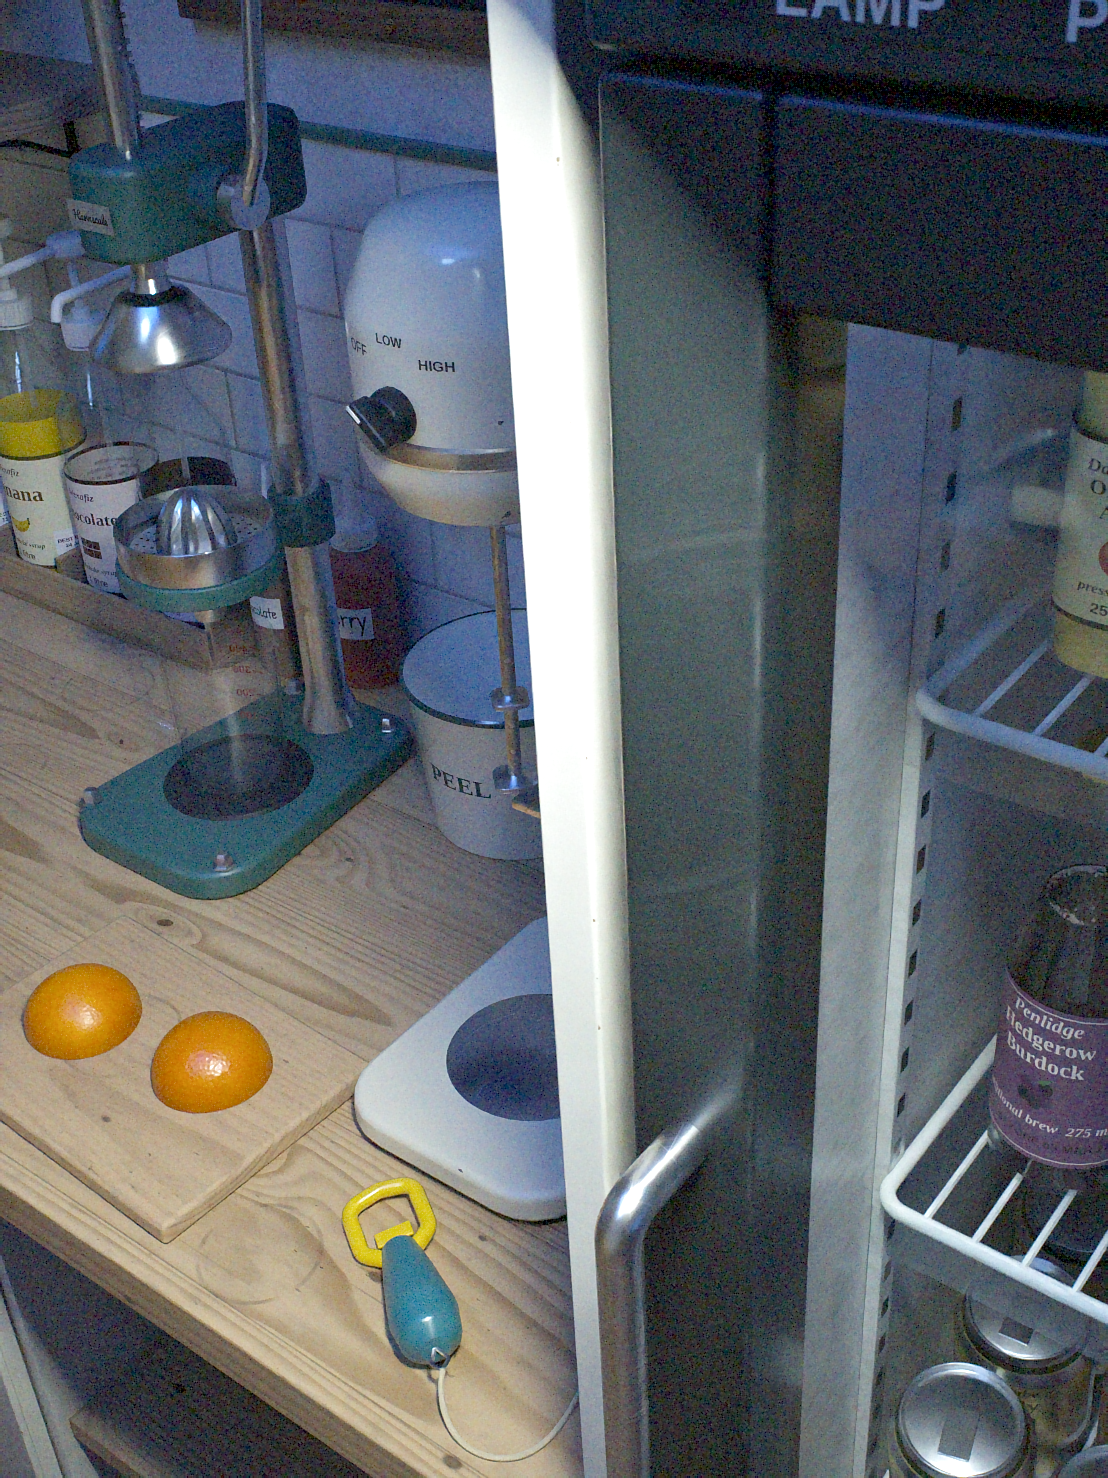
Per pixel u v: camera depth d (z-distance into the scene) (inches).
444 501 32.37
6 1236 49.26
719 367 17.70
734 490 18.32
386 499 58.75
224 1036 43.02
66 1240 41.12
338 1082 43.37
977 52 14.52
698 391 18.01
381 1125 41.43
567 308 19.17
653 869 21.90
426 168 50.95
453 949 48.32
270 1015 45.52
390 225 31.11
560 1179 39.69
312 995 47.03
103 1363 54.41
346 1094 43.48
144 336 44.78
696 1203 24.67
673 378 18.12
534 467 20.53
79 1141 42.14
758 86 16.12
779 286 16.83
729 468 18.23
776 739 20.15
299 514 51.60
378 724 55.99
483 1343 37.54
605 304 19.70
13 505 64.16
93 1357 53.93
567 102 18.09
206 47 54.44
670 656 20.01
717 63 16.89
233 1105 42.81
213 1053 42.68
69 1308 52.34
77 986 44.72
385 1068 42.91
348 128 52.16
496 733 48.47
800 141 15.98
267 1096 43.09
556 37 17.65
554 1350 37.31
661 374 18.19
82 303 58.79
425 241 30.47
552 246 18.84
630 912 22.58
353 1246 39.48
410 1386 36.74
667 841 21.50
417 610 60.46
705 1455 27.70
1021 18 14.15
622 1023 25.39
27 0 58.45
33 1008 44.80
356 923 49.45
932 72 14.84
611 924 24.22
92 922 50.06
